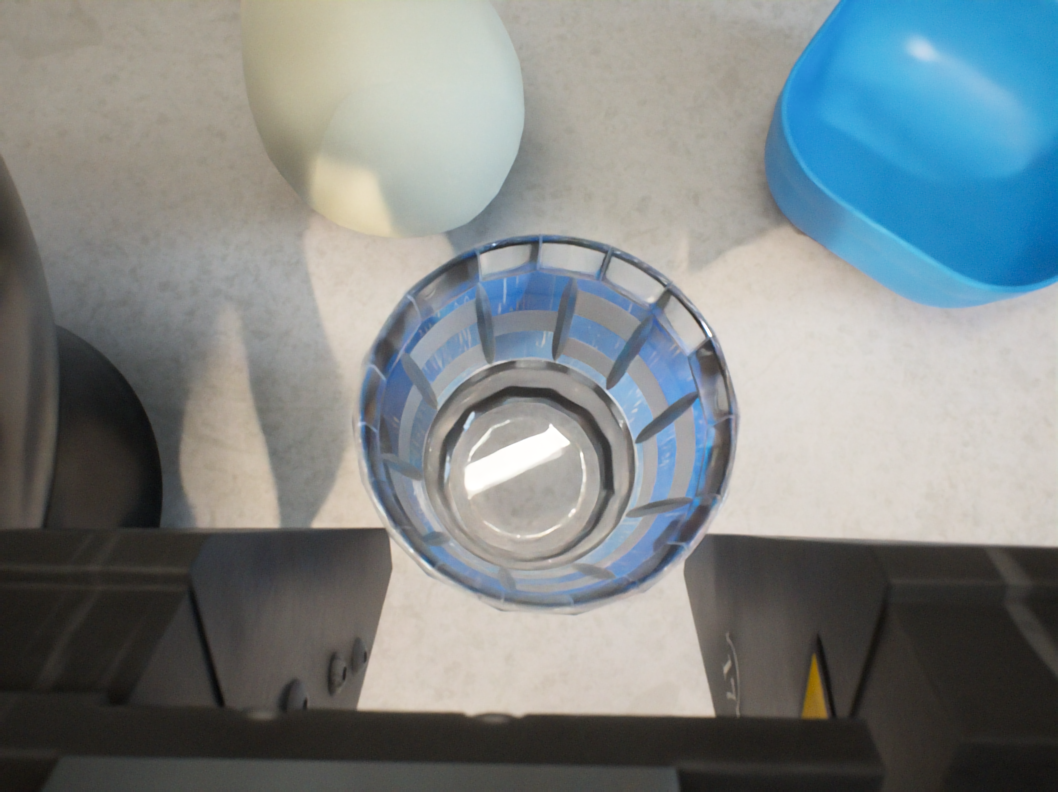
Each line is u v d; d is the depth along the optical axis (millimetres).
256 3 208
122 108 266
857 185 269
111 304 251
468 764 51
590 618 238
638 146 273
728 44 284
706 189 271
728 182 272
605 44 282
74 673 62
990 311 267
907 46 274
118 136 264
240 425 245
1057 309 268
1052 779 59
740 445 252
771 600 103
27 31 271
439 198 208
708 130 276
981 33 261
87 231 256
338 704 122
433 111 193
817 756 52
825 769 51
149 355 248
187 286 254
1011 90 268
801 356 260
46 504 122
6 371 101
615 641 237
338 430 246
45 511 122
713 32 285
